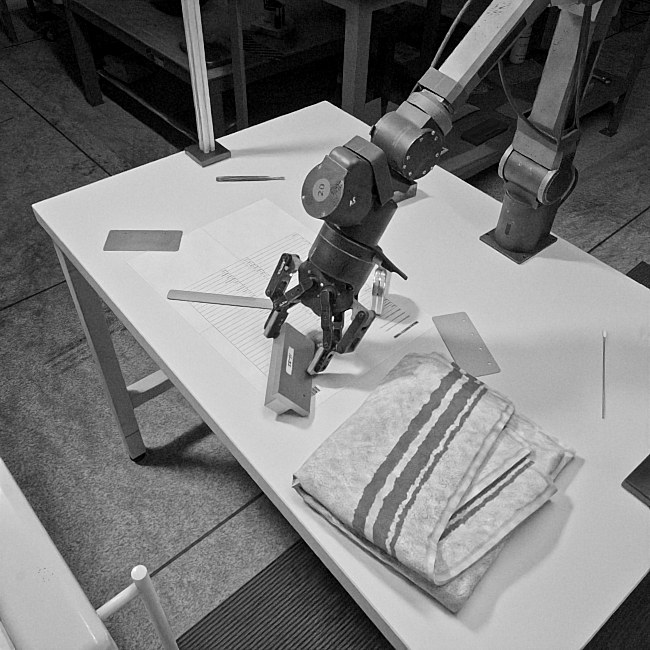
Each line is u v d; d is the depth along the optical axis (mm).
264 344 800
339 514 606
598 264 933
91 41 2707
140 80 2598
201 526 1375
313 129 1194
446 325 832
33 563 452
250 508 1408
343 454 645
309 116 1229
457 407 698
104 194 1024
